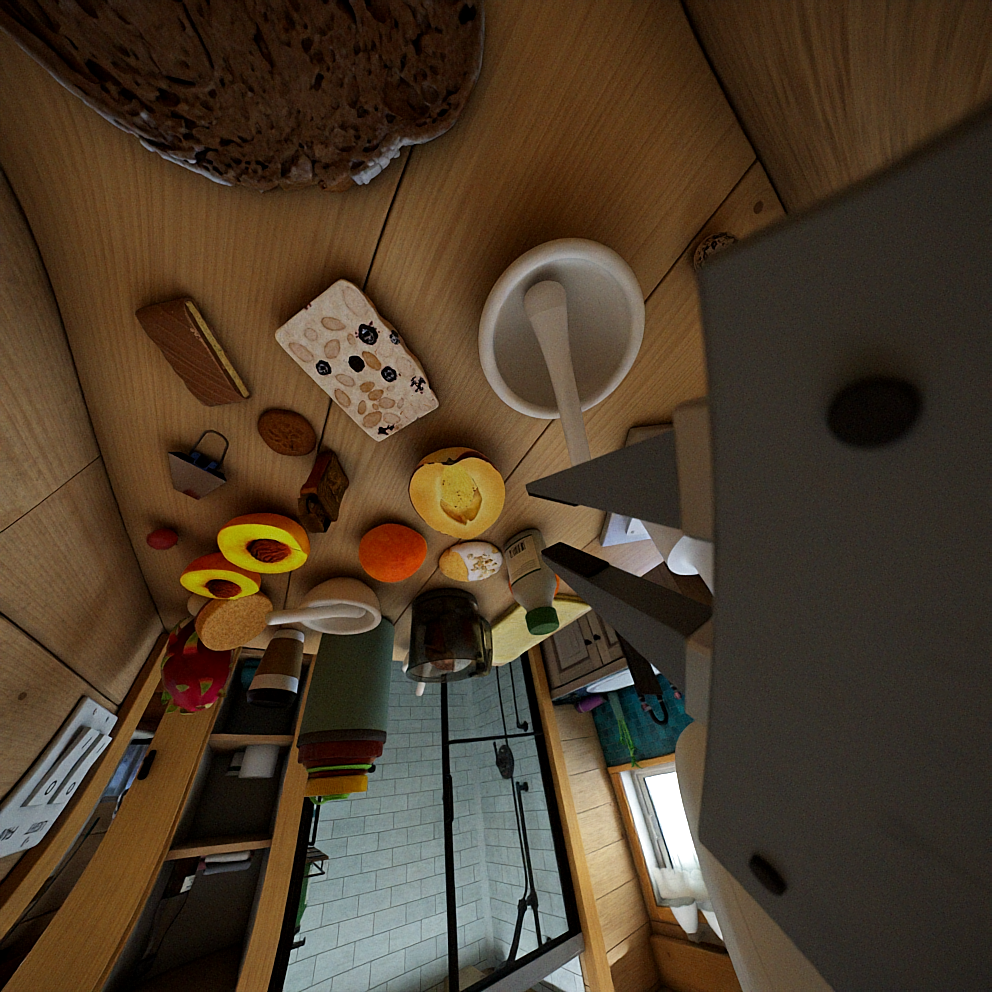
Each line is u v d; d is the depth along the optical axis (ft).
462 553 1.161
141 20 0.290
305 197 0.447
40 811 0.769
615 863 4.195
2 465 0.476
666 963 3.398
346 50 0.321
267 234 0.471
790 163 0.445
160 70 0.311
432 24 0.315
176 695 1.051
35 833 0.778
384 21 0.311
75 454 0.622
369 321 0.563
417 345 0.650
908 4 0.257
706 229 0.552
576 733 5.495
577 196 0.498
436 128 0.380
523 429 0.846
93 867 1.849
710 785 0.181
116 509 0.820
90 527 0.733
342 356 0.600
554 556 0.431
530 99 0.400
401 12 0.306
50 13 0.286
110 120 0.324
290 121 0.357
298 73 0.326
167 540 0.866
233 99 0.334
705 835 0.202
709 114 0.426
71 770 0.842
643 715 5.104
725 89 0.410
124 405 0.621
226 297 0.524
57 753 0.770
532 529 1.158
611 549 1.367
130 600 1.015
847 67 0.303
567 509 1.120
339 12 0.302
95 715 0.909
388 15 0.308
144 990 2.180
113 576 0.884
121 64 0.306
